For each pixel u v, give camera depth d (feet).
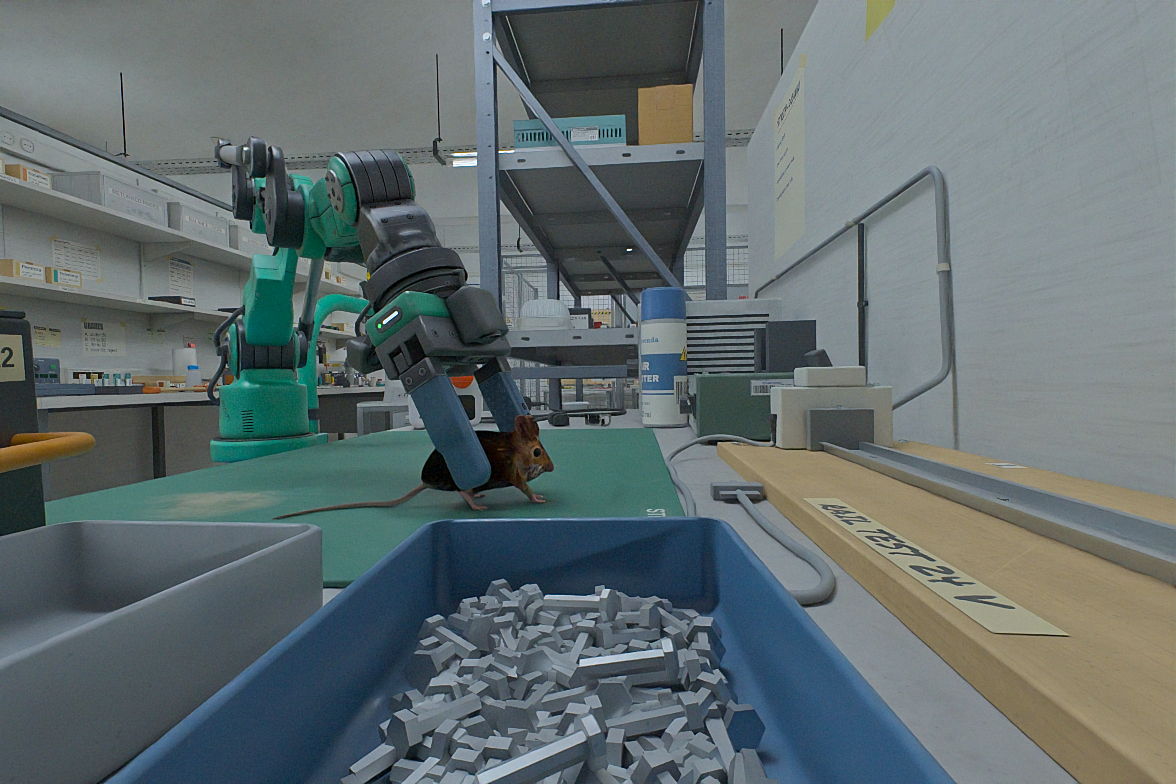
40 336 7.741
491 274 4.781
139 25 11.975
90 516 1.055
